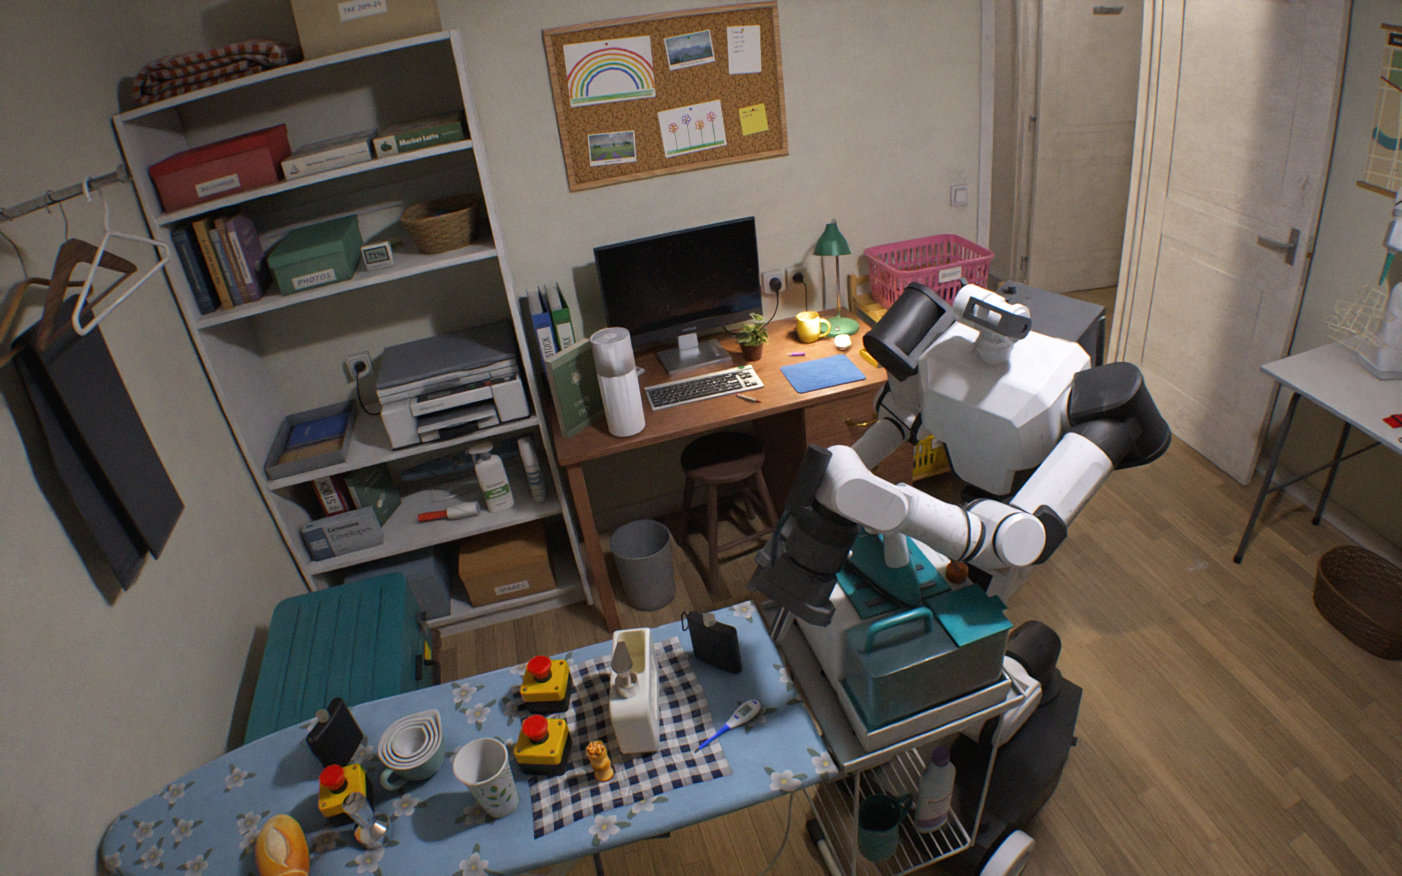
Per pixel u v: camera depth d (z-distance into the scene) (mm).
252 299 1913
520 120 2240
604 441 2211
